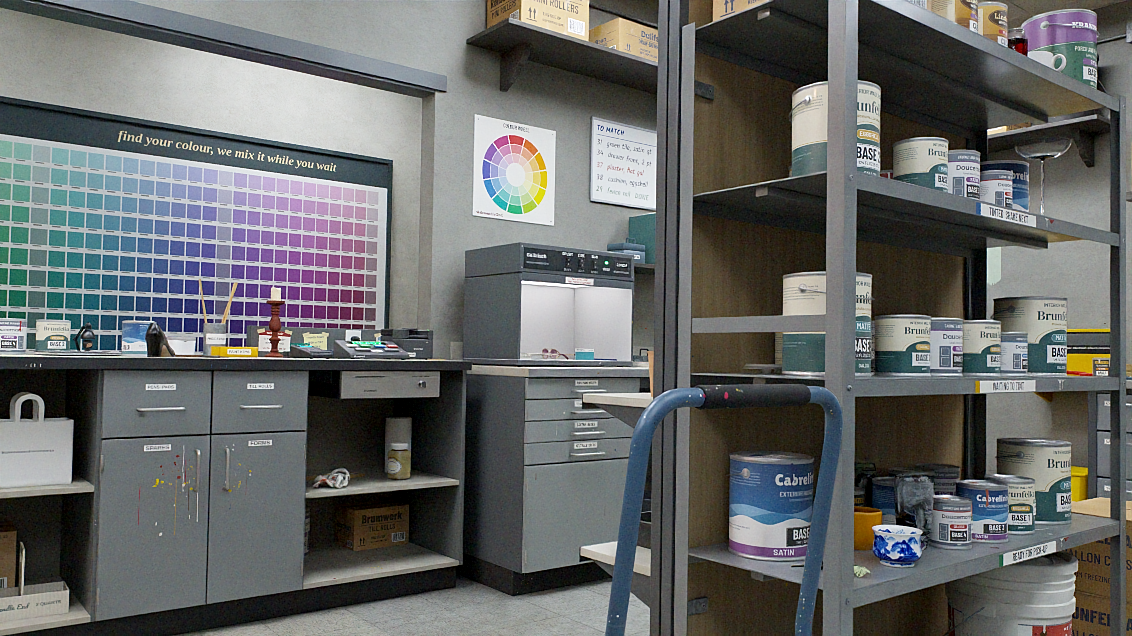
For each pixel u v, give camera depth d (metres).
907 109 2.323
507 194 4.082
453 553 3.570
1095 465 4.171
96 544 2.739
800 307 1.669
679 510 1.781
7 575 2.902
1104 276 4.742
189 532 2.890
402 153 5.978
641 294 4.599
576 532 3.565
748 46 1.881
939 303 2.446
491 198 4.028
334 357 3.506
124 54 4.926
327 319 5.606
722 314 1.902
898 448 2.313
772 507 1.707
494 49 4.023
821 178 1.581
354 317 5.719
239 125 5.311
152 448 2.823
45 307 4.650
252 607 3.080
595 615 3.226
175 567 2.862
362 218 5.761
